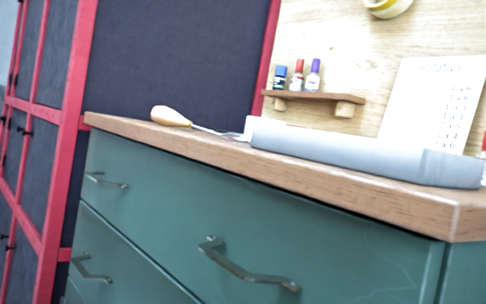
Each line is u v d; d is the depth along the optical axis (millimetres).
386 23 783
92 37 834
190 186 477
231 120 1069
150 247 541
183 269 469
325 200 302
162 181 534
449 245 257
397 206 255
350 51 844
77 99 825
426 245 250
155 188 548
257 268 370
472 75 639
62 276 867
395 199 257
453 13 682
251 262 377
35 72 1104
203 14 976
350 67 840
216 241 410
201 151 444
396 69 755
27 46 1299
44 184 918
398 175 323
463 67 654
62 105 868
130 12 872
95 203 728
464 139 618
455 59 669
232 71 1049
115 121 660
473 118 638
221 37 1015
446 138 640
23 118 1216
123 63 879
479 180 388
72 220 862
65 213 852
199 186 462
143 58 904
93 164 759
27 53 1285
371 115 787
